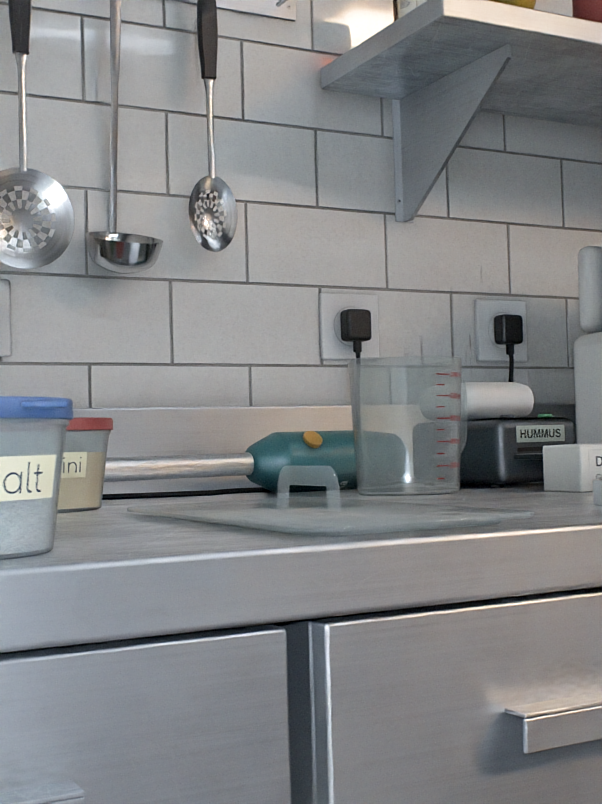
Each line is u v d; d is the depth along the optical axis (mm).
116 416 1261
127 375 1288
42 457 576
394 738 626
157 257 1247
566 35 1264
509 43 1274
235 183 1362
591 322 1442
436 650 642
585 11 1393
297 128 1405
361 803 615
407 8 1333
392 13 1478
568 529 685
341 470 1244
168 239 1318
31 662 535
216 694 578
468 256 1519
